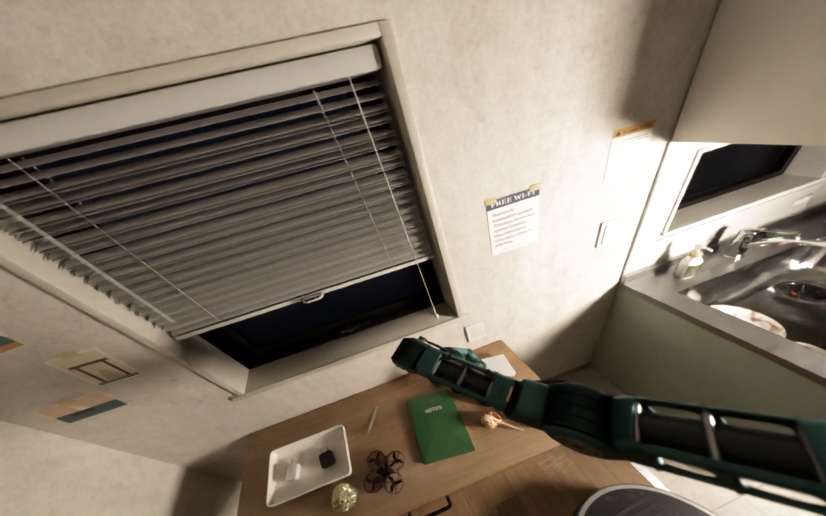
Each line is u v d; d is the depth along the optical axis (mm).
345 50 412
